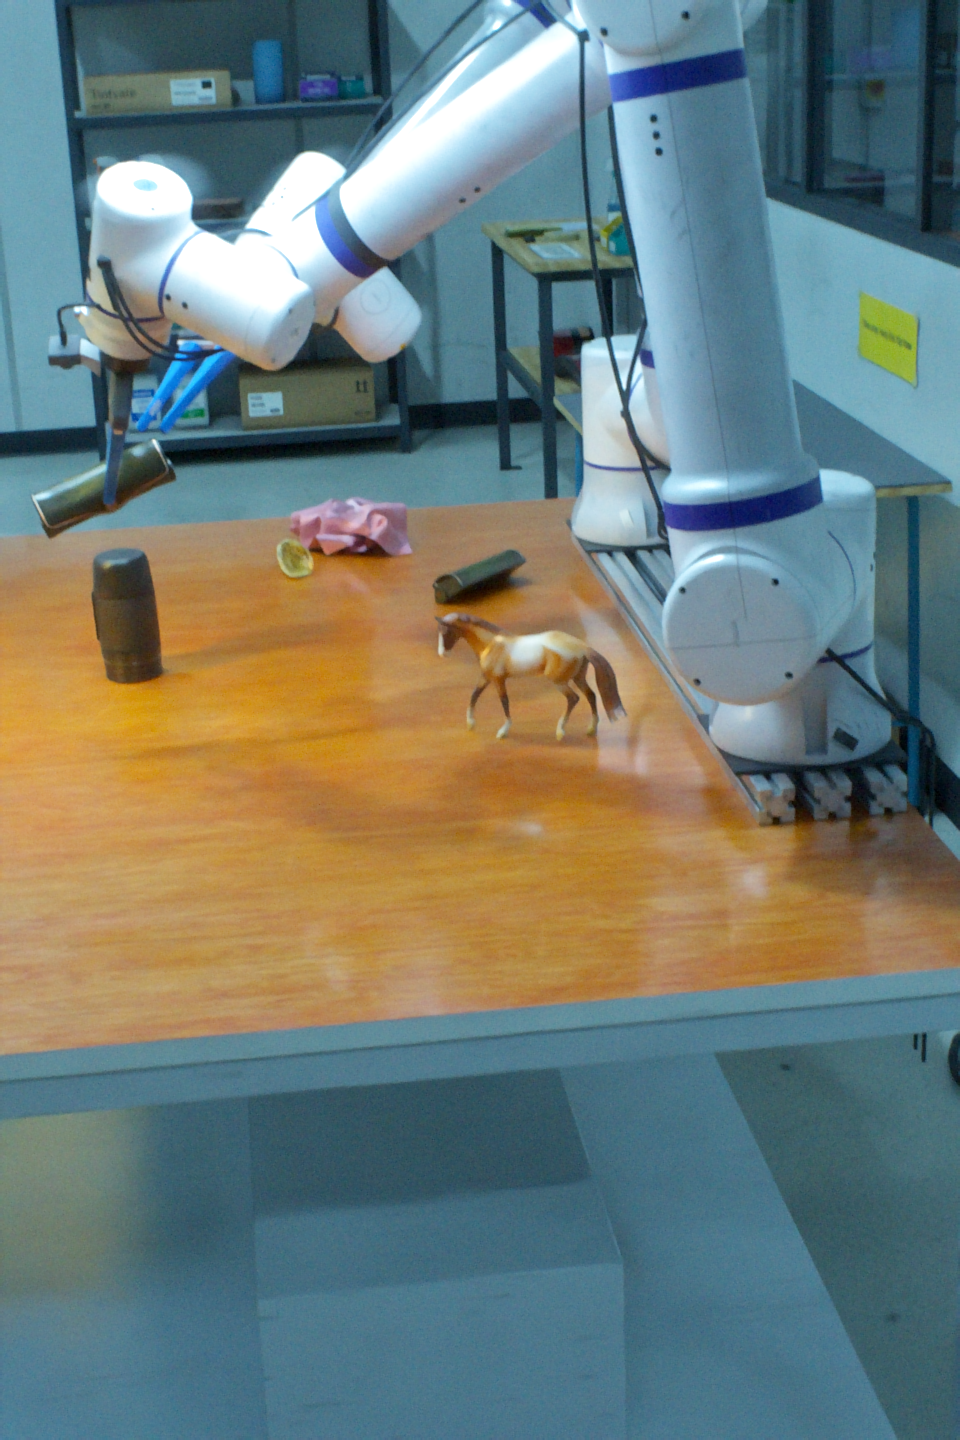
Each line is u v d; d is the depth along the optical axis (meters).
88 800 2.441
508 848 2.256
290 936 2.072
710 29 1.986
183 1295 2.697
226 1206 2.889
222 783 2.474
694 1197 2.860
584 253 6.918
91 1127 3.104
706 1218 2.812
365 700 2.735
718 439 2.084
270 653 2.943
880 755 2.336
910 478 4.395
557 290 8.794
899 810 2.299
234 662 2.911
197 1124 3.099
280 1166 2.466
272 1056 1.909
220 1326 2.632
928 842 2.223
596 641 2.931
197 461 8.501
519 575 3.266
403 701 2.725
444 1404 2.285
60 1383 2.538
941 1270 3.085
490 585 3.220
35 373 8.641
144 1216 2.874
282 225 2.632
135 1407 2.489
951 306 4.435
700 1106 3.087
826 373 5.377
